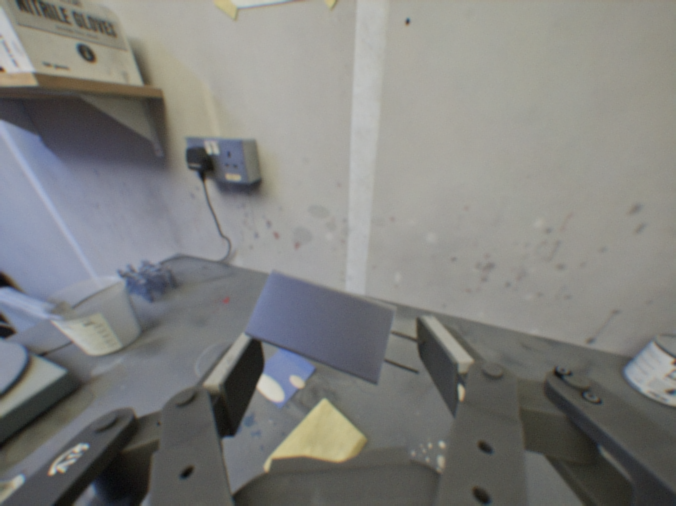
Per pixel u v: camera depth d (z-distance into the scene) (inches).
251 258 26.23
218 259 28.23
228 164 19.24
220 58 17.34
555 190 14.40
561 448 2.48
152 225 29.40
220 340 18.18
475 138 14.51
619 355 17.53
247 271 26.47
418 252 19.25
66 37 15.00
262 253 25.29
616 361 17.08
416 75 14.04
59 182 31.72
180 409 2.69
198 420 2.52
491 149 14.50
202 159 18.84
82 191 30.94
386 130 15.91
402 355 17.21
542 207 15.02
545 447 2.53
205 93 18.99
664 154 12.26
